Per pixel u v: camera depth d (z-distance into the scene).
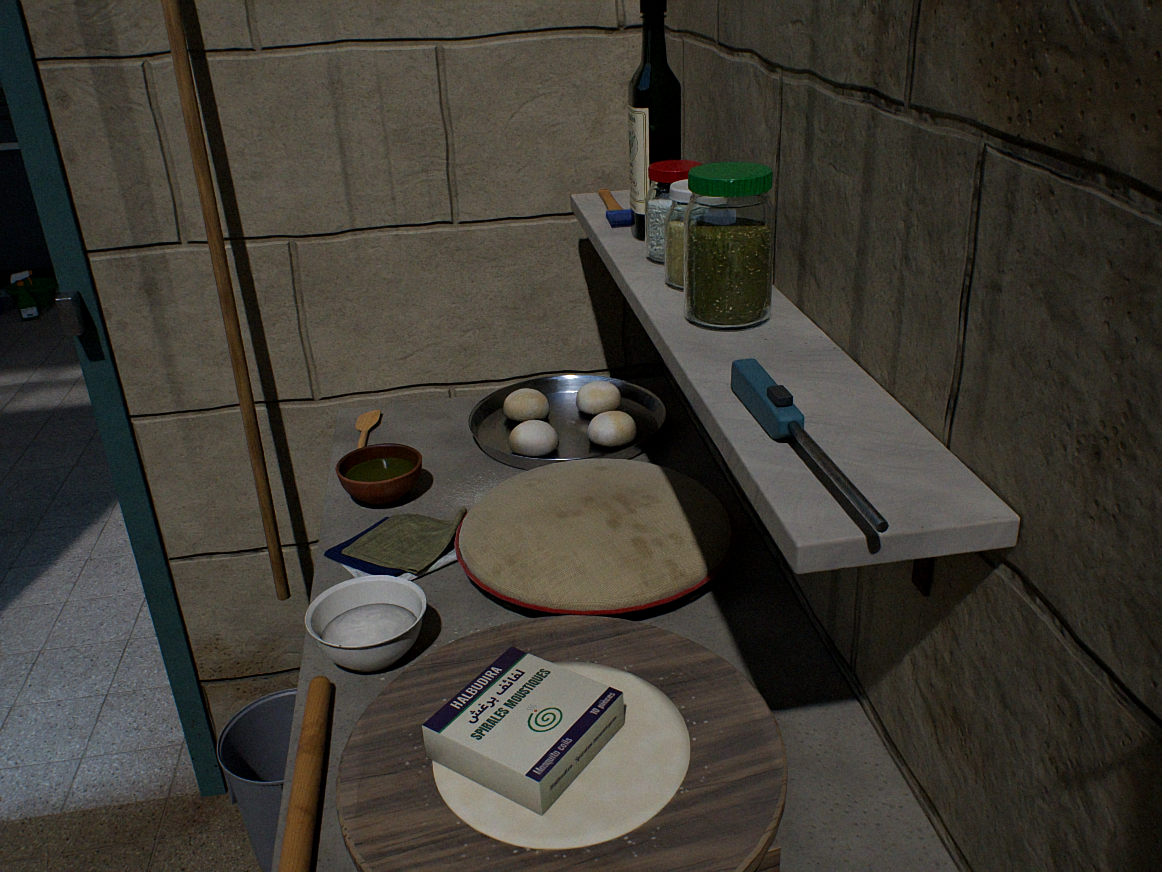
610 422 1.538
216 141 1.538
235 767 1.861
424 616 1.190
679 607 1.185
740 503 1.394
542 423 1.538
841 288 0.965
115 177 1.538
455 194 1.628
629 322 1.767
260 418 1.739
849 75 0.896
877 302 0.888
